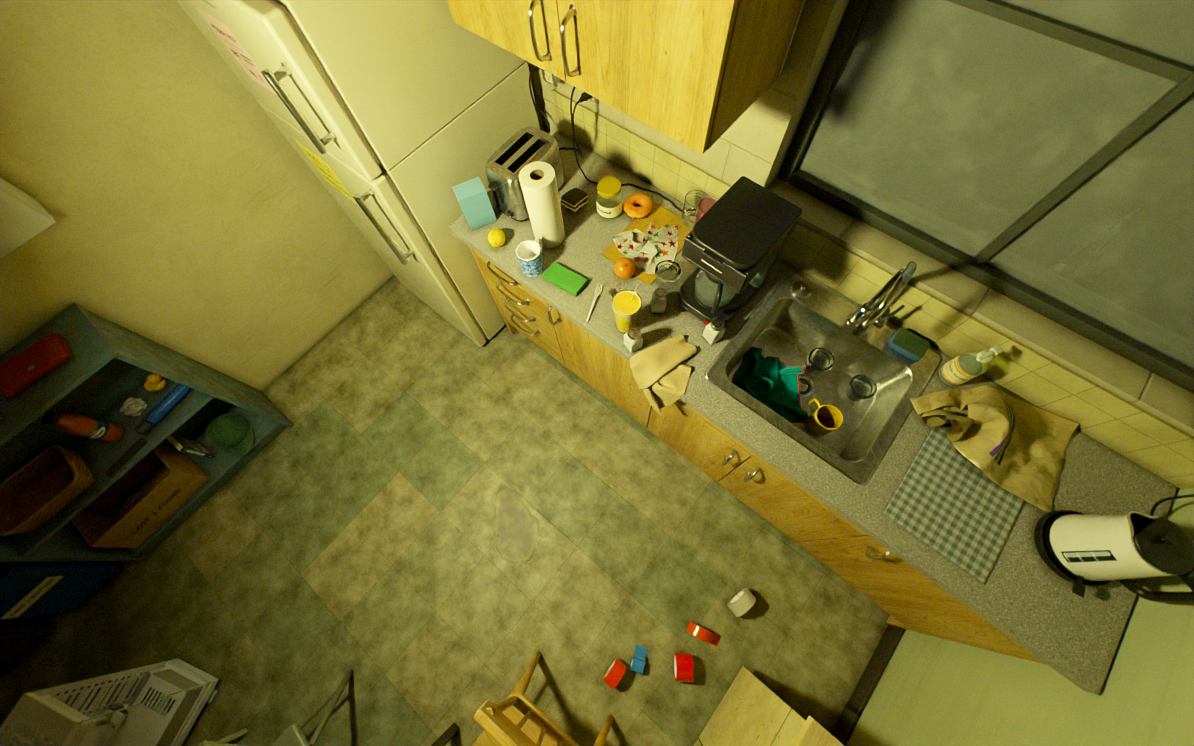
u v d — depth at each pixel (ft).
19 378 4.794
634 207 5.243
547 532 6.903
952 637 4.969
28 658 6.585
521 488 7.172
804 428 4.881
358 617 6.582
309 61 3.469
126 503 6.962
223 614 6.684
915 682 5.186
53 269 4.962
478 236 5.379
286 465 7.501
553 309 5.580
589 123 5.465
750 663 6.137
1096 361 3.787
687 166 4.940
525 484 7.195
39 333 5.113
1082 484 4.010
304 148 5.283
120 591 6.875
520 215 5.304
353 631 6.516
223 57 4.608
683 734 5.877
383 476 7.353
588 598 6.533
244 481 7.432
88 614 6.773
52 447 5.785
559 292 5.028
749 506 6.403
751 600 6.118
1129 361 3.774
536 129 5.135
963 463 4.108
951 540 3.873
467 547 6.876
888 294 3.569
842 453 4.746
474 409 7.716
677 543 6.756
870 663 6.035
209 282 6.296
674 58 2.864
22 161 4.340
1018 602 3.692
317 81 3.590
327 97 3.714
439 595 6.642
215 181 5.655
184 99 4.983
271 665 6.402
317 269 7.488
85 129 4.538
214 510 7.274
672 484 7.085
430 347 8.211
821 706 5.920
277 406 7.913
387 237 5.150
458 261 6.176
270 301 7.171
